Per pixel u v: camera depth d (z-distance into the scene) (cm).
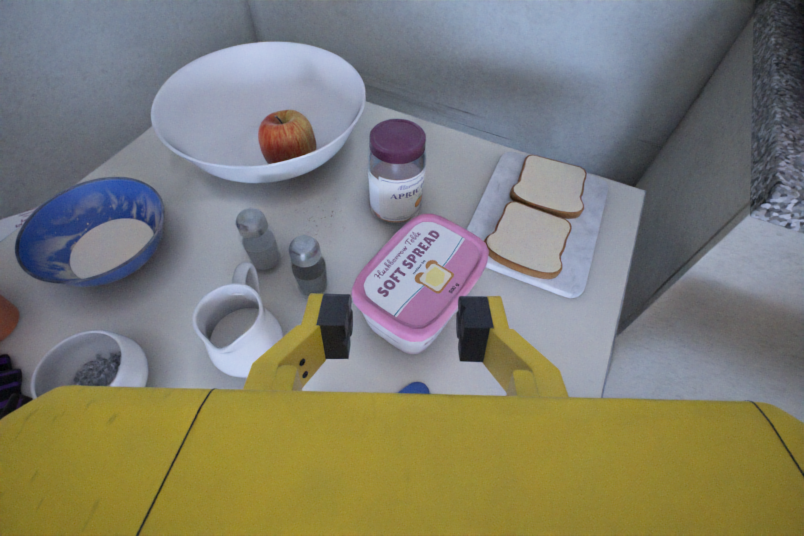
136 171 62.9
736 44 73.2
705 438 9.6
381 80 115.9
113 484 9.0
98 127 92.6
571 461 9.2
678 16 75.9
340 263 53.8
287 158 54.8
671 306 60.7
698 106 79.9
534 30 88.6
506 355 13.1
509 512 8.5
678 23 76.7
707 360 65.7
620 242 56.3
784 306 52.2
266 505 8.6
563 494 8.7
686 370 69.7
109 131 95.2
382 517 8.4
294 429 9.9
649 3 76.5
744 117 57.0
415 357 46.6
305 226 57.2
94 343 43.5
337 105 65.6
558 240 53.4
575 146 103.9
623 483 8.9
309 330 13.5
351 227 57.2
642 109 90.4
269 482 9.0
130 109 97.7
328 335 14.0
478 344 14.0
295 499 8.7
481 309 14.2
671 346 67.1
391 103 120.1
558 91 95.8
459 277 43.6
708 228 53.7
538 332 48.6
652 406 10.3
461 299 14.6
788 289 50.2
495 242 53.1
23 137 80.3
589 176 61.8
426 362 46.3
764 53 56.7
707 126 70.2
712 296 56.1
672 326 63.7
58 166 88.1
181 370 45.5
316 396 10.7
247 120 67.3
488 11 90.0
